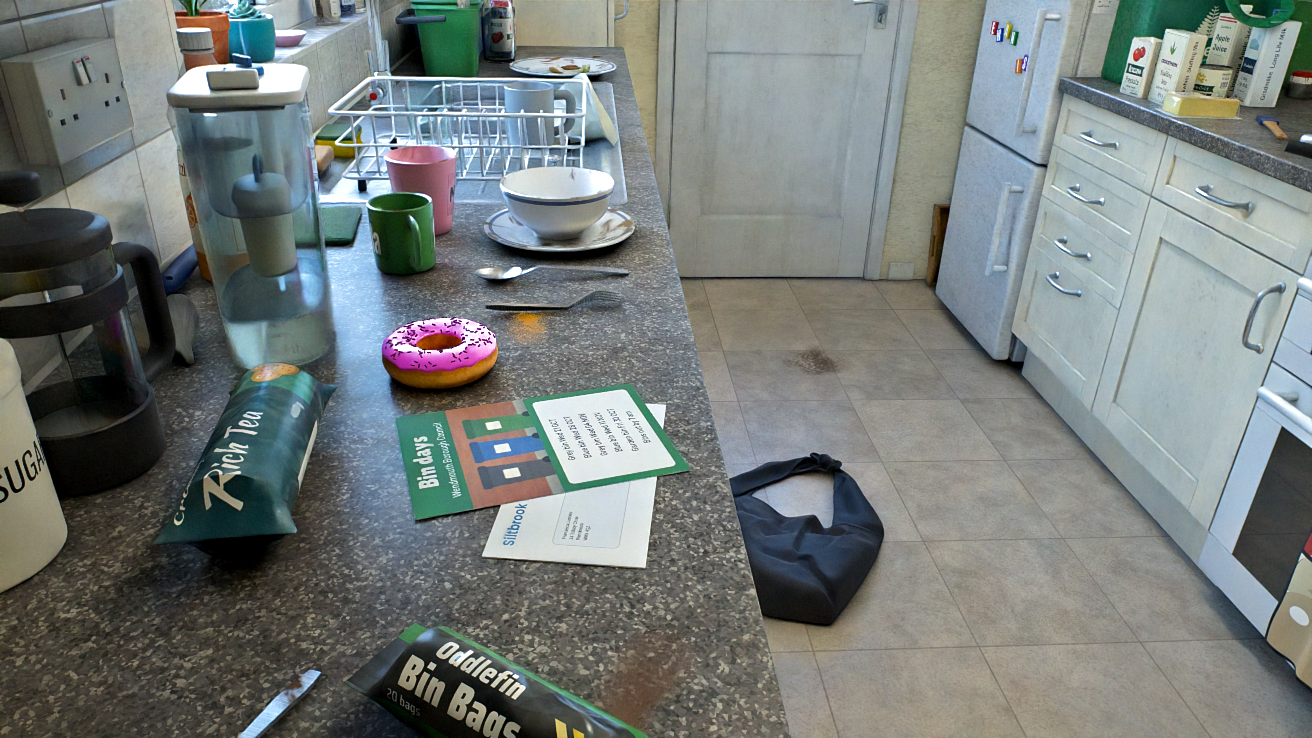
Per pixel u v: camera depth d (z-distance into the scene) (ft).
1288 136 6.078
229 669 1.695
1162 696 5.588
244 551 1.951
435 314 3.154
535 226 3.731
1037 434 8.353
